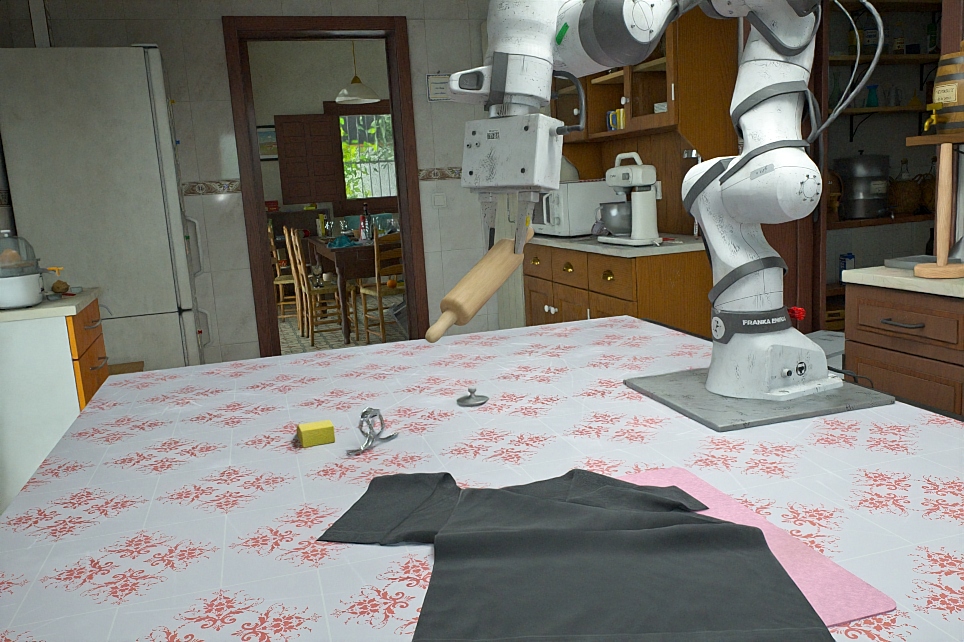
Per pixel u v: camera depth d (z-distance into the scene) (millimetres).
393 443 1214
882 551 789
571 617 697
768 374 1276
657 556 797
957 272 1872
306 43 8680
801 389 1291
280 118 8602
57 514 1018
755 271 1264
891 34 5355
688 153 3207
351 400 1476
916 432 1118
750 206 1232
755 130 1236
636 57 969
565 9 1006
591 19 947
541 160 965
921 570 748
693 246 3141
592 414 1297
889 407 1236
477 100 1025
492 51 984
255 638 705
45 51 3292
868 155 5056
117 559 879
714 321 1326
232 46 4076
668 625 676
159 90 3447
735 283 1283
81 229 3431
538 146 959
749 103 1250
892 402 1249
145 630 729
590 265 3428
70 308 2583
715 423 1178
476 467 1090
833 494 929
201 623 735
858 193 5079
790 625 664
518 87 970
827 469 1005
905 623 665
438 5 4385
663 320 3156
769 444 1107
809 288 3219
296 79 8702
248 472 1128
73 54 3325
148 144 3464
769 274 1271
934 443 1071
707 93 3070
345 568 824
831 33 5206
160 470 1159
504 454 1135
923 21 5422
